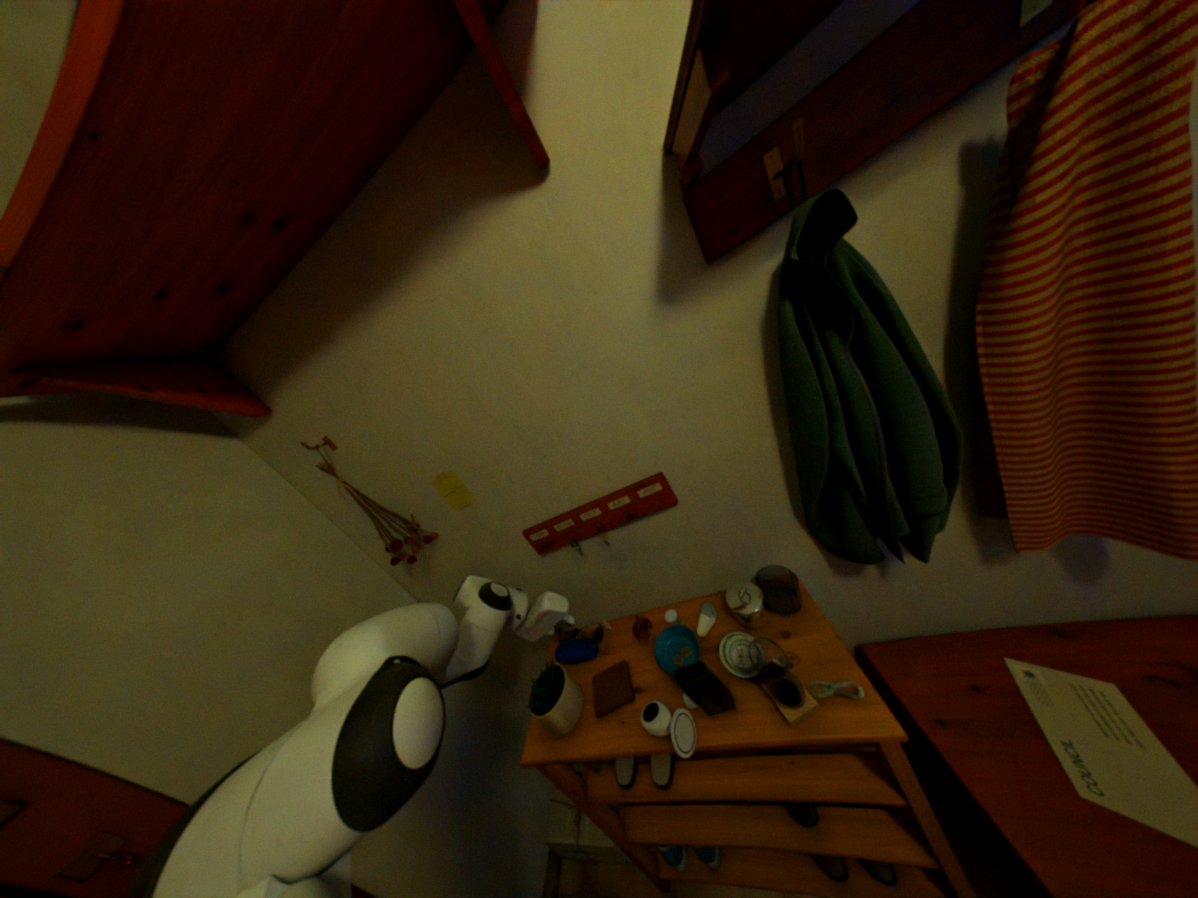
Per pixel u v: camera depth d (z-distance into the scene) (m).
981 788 0.611
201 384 0.718
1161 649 0.657
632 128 0.478
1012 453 0.532
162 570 0.674
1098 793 0.571
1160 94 0.353
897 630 0.830
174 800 0.591
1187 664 0.636
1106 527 0.576
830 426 0.538
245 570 0.767
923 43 0.403
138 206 0.427
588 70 0.460
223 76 0.362
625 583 0.903
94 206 0.409
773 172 0.459
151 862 0.252
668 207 0.511
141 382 0.648
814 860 0.847
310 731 0.276
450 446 0.780
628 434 0.696
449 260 0.593
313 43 0.374
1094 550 0.665
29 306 0.481
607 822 0.863
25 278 0.449
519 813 1.094
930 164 0.456
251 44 0.353
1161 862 0.524
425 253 0.594
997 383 0.496
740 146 0.470
